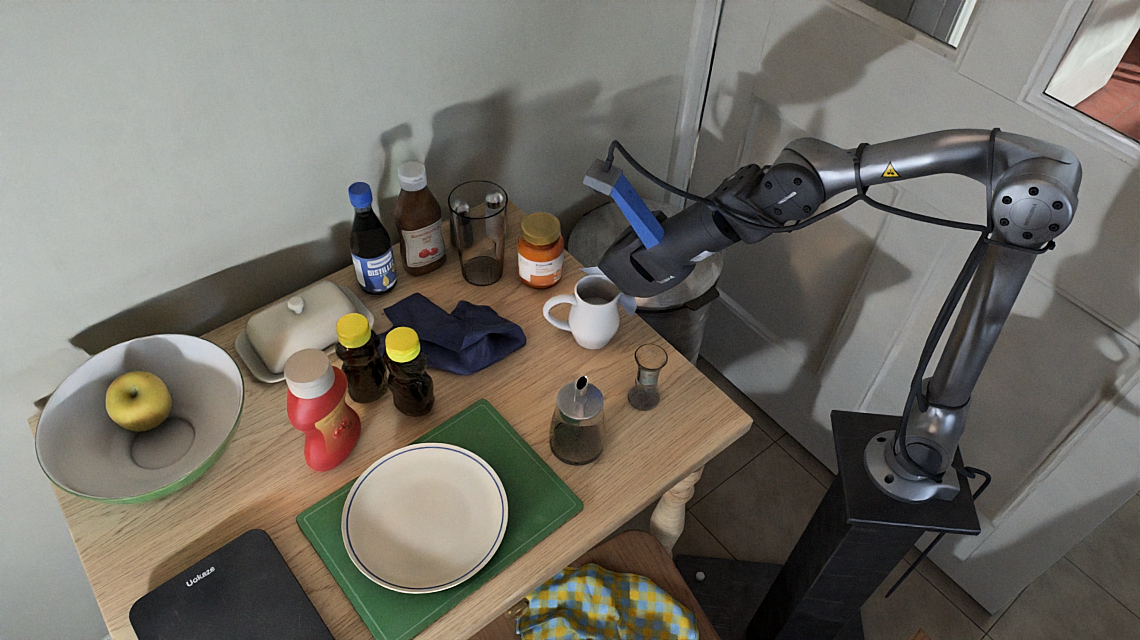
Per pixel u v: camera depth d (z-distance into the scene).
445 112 1.216
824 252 1.579
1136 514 1.822
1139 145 1.021
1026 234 0.687
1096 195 1.084
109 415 0.962
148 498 0.885
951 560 1.667
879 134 1.332
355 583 0.893
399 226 1.157
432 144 1.240
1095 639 1.619
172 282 1.088
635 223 0.929
